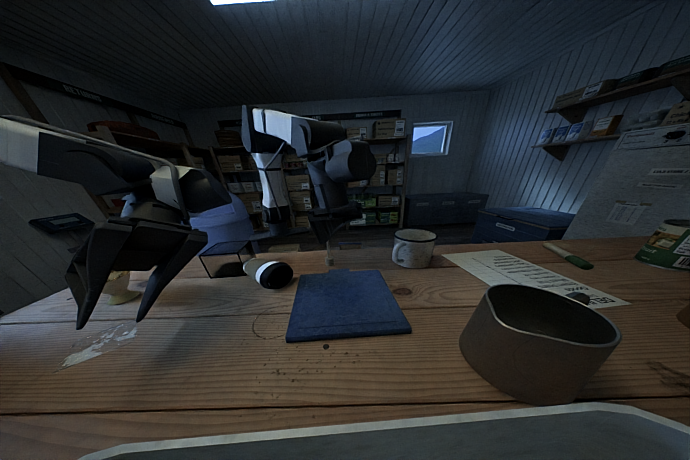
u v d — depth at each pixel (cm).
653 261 35.3
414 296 30.7
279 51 149.9
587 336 16.0
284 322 26.7
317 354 21.7
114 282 31.3
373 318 25.2
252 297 32.7
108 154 20.1
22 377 20.9
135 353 23.1
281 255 49.5
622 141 96.2
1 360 23.2
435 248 48.6
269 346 23.1
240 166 247.3
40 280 129.5
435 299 29.8
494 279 34.0
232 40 134.4
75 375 20.8
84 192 156.1
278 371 20.1
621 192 98.2
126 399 18.2
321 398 17.4
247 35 131.3
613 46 139.4
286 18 118.2
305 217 282.9
